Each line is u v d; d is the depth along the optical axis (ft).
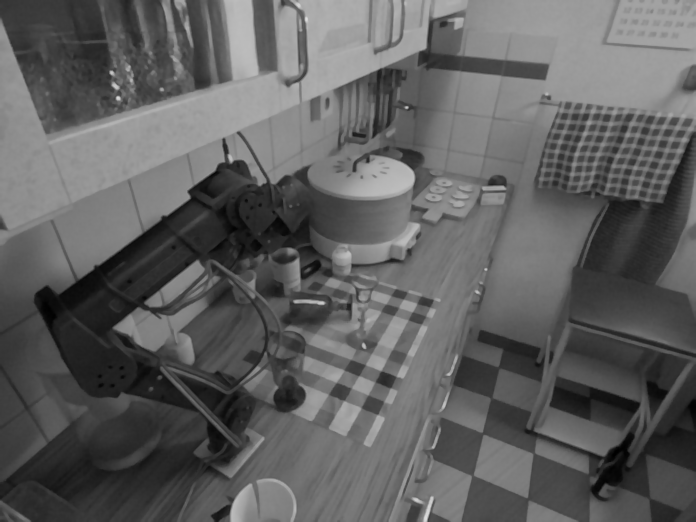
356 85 5.130
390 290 3.860
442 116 5.793
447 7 4.153
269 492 2.133
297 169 4.392
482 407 6.353
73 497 2.321
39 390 2.444
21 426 2.404
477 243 4.566
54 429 2.600
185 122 1.552
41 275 2.280
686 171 4.819
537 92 5.181
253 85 1.839
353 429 2.694
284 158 4.116
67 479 2.399
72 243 2.390
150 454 2.528
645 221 5.351
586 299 5.220
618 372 5.765
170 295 3.195
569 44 4.841
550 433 5.839
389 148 4.755
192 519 2.242
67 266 2.399
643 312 5.043
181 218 1.703
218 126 1.710
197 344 3.261
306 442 2.616
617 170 5.028
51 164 1.168
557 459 5.710
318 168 4.156
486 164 5.869
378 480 2.434
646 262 5.494
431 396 2.919
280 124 3.909
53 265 2.325
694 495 5.373
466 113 5.643
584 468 5.619
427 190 5.484
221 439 2.372
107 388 1.633
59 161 1.185
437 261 4.267
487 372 6.906
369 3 2.661
